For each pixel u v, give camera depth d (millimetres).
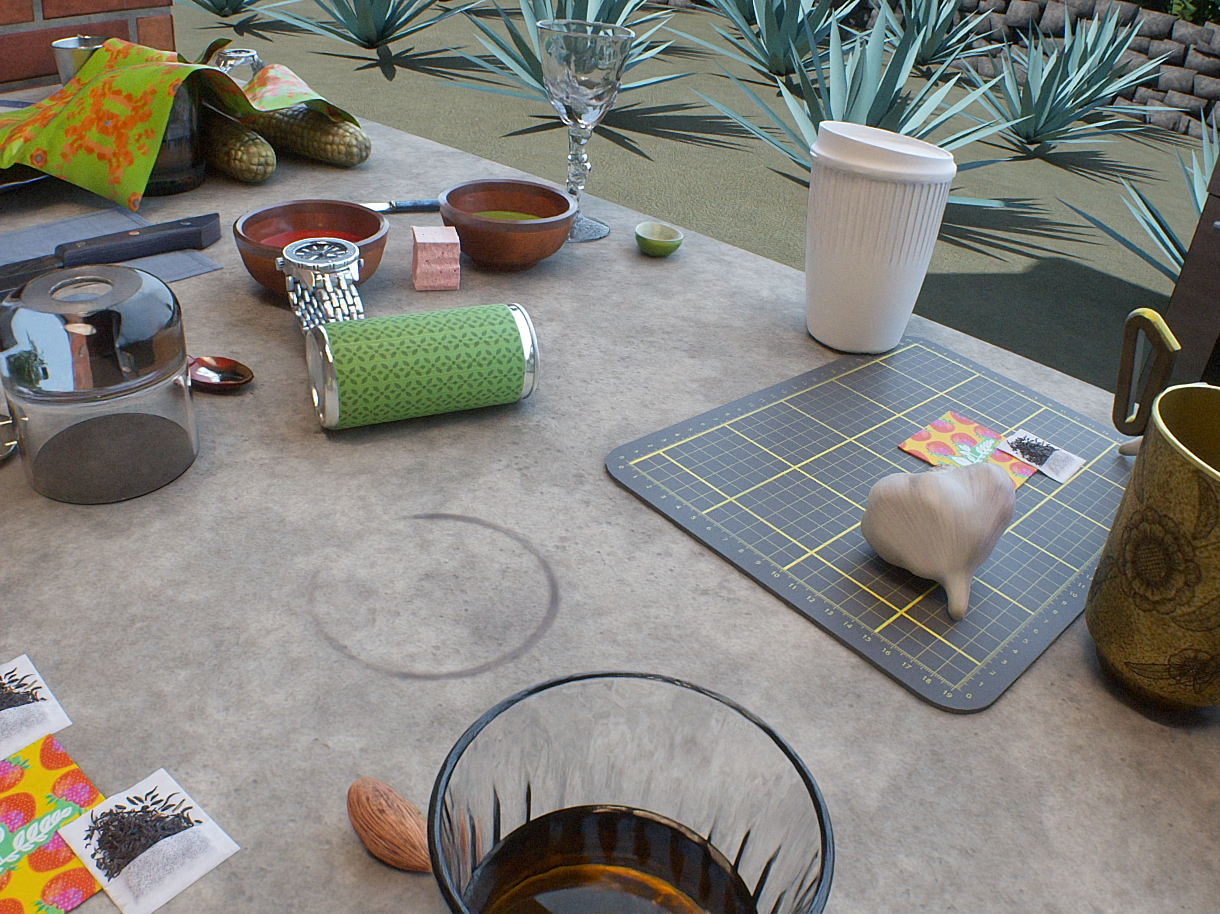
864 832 301
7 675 313
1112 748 340
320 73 5401
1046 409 575
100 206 718
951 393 578
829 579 410
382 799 270
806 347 618
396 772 303
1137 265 3940
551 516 433
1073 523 467
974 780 323
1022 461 513
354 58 5876
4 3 989
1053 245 4005
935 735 341
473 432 487
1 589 349
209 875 262
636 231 722
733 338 617
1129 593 342
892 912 276
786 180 4329
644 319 628
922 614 395
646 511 444
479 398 485
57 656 325
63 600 349
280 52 5900
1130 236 4339
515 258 652
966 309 3195
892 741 336
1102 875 290
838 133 549
